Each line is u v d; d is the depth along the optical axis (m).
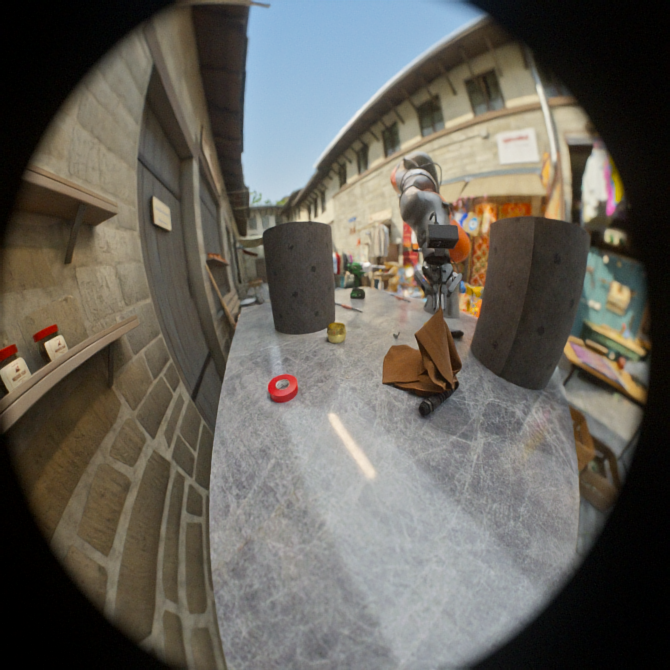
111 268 0.204
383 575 0.067
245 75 0.500
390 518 0.120
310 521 0.129
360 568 0.078
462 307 2.383
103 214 0.114
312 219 8.792
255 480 0.174
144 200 0.390
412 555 0.077
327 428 0.256
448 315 0.684
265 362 0.462
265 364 0.453
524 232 0.147
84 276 0.113
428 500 0.125
